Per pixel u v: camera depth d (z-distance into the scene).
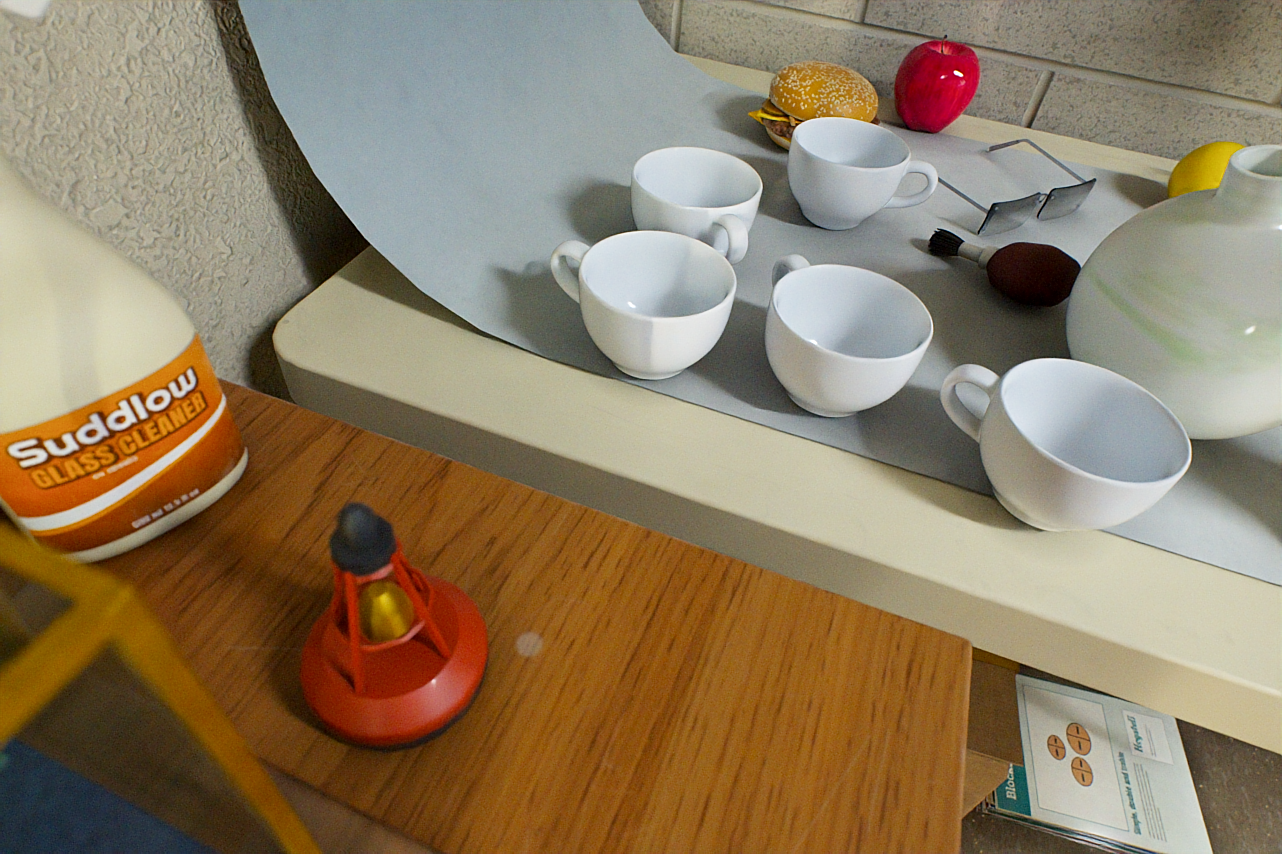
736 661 0.284
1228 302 0.379
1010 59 0.787
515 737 0.258
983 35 0.779
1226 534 0.415
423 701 0.238
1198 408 0.407
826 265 0.456
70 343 0.241
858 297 0.465
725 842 0.240
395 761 0.249
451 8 0.548
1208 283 0.384
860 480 0.424
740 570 0.314
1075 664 0.384
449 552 0.309
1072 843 1.012
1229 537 0.414
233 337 0.494
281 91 0.423
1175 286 0.393
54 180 0.356
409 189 0.499
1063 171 0.732
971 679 0.906
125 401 0.260
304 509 0.318
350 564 0.206
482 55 0.579
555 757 0.254
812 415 0.457
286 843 0.157
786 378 0.428
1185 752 1.115
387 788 0.243
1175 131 0.774
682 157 0.557
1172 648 0.362
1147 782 1.033
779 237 0.601
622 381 0.466
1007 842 1.006
